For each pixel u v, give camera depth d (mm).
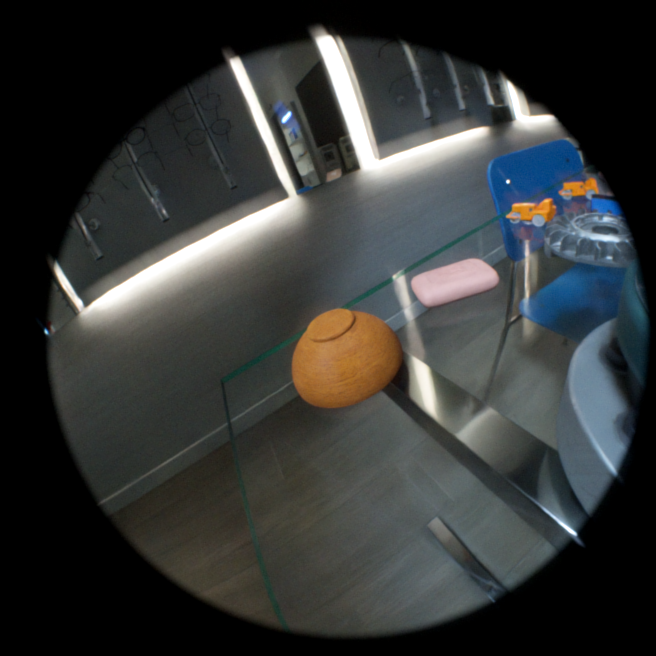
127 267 774
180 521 988
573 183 416
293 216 1054
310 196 1054
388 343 241
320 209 1094
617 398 109
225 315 1074
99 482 1033
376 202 1201
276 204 1006
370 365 225
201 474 1166
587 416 110
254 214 982
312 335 241
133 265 781
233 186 728
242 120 768
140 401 1024
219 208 844
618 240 234
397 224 1299
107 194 666
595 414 109
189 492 1100
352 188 1123
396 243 1338
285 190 921
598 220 290
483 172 1435
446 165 1300
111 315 866
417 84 854
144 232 763
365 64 853
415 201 1297
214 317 1055
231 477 1103
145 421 1062
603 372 123
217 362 1130
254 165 842
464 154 1326
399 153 1066
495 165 535
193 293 983
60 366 815
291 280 1152
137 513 1073
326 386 226
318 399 234
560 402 155
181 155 729
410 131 1048
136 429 1054
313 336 239
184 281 952
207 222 843
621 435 94
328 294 1264
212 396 1176
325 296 1260
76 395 881
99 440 983
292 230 1074
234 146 790
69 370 840
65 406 864
